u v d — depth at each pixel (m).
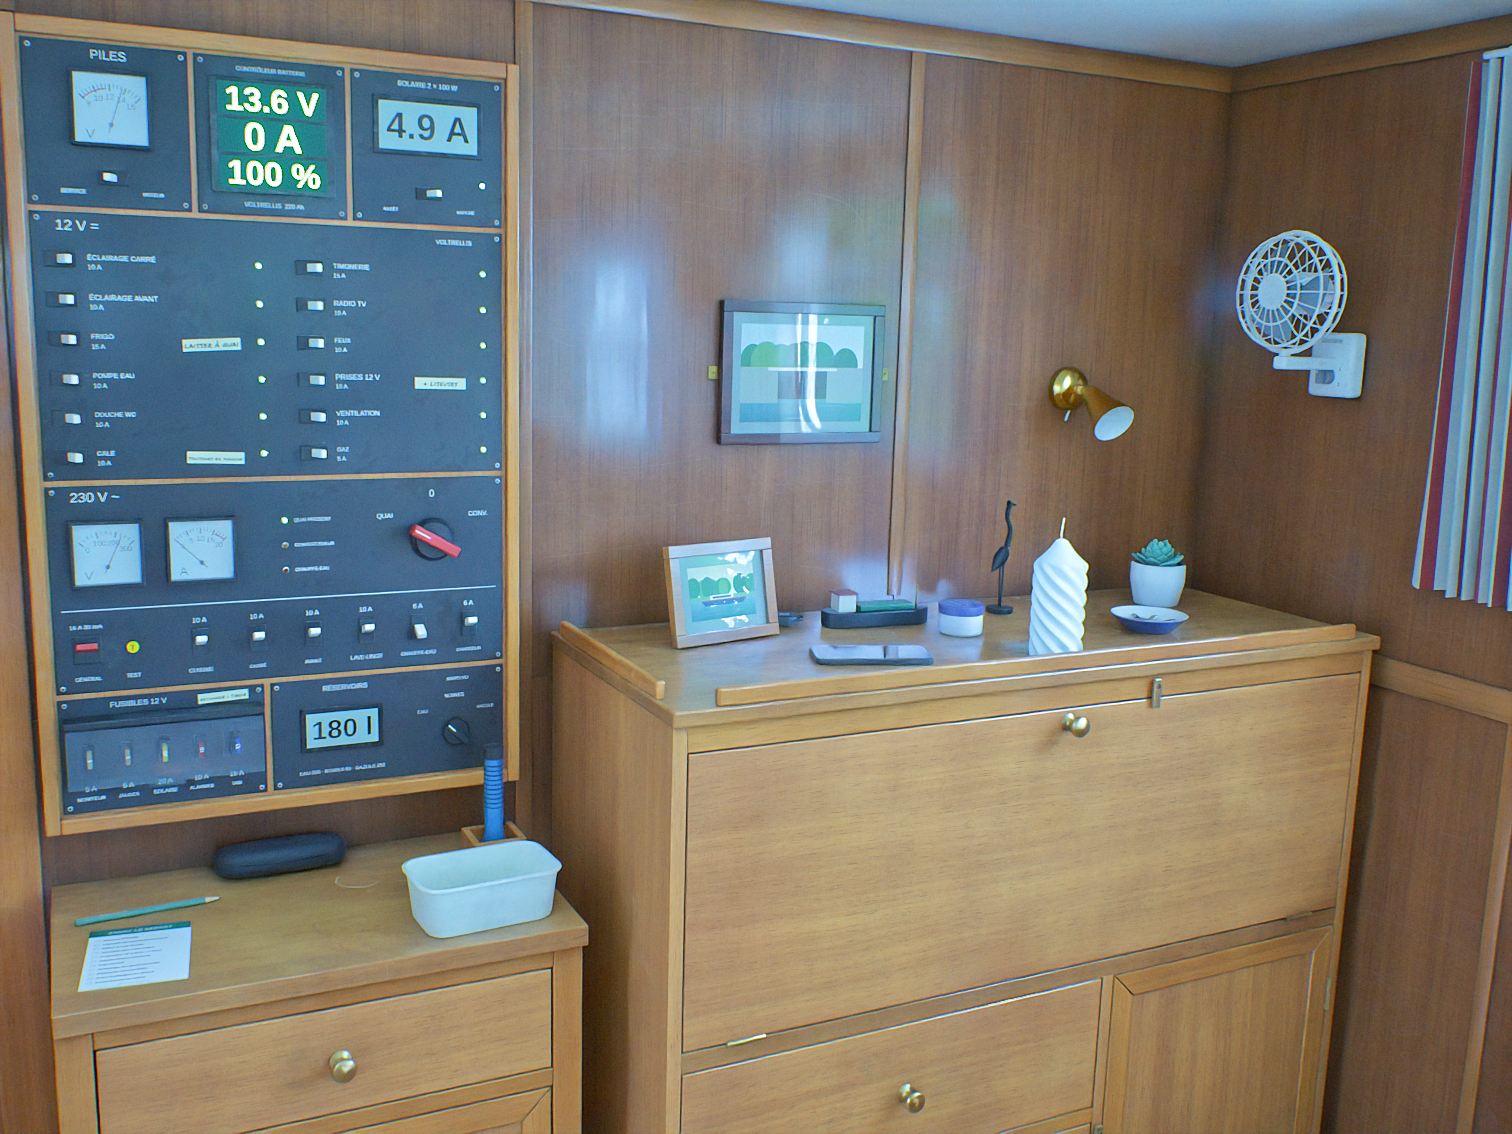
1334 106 2.090
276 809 1.782
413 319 1.684
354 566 1.702
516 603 1.794
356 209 1.634
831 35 1.937
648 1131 1.674
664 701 1.568
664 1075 1.617
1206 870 1.945
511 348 1.736
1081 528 2.285
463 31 1.725
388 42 1.688
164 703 1.631
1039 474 2.229
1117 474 2.299
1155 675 1.842
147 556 1.596
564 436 1.870
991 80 2.069
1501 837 1.900
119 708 1.610
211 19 1.599
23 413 1.510
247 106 1.561
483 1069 1.608
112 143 1.501
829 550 2.080
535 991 1.620
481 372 1.731
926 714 1.688
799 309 1.975
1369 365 2.059
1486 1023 1.937
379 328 1.668
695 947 1.598
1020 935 1.813
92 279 1.524
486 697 1.804
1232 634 1.997
